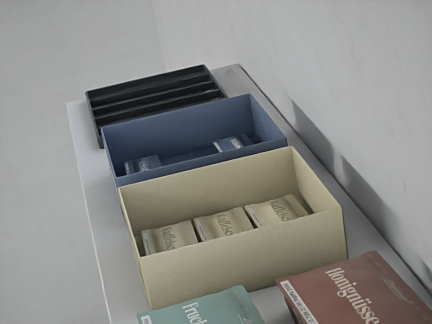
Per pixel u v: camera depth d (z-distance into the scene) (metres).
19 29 2.069
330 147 0.849
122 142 0.937
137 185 0.793
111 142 0.935
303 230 0.691
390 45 0.623
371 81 0.683
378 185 0.730
